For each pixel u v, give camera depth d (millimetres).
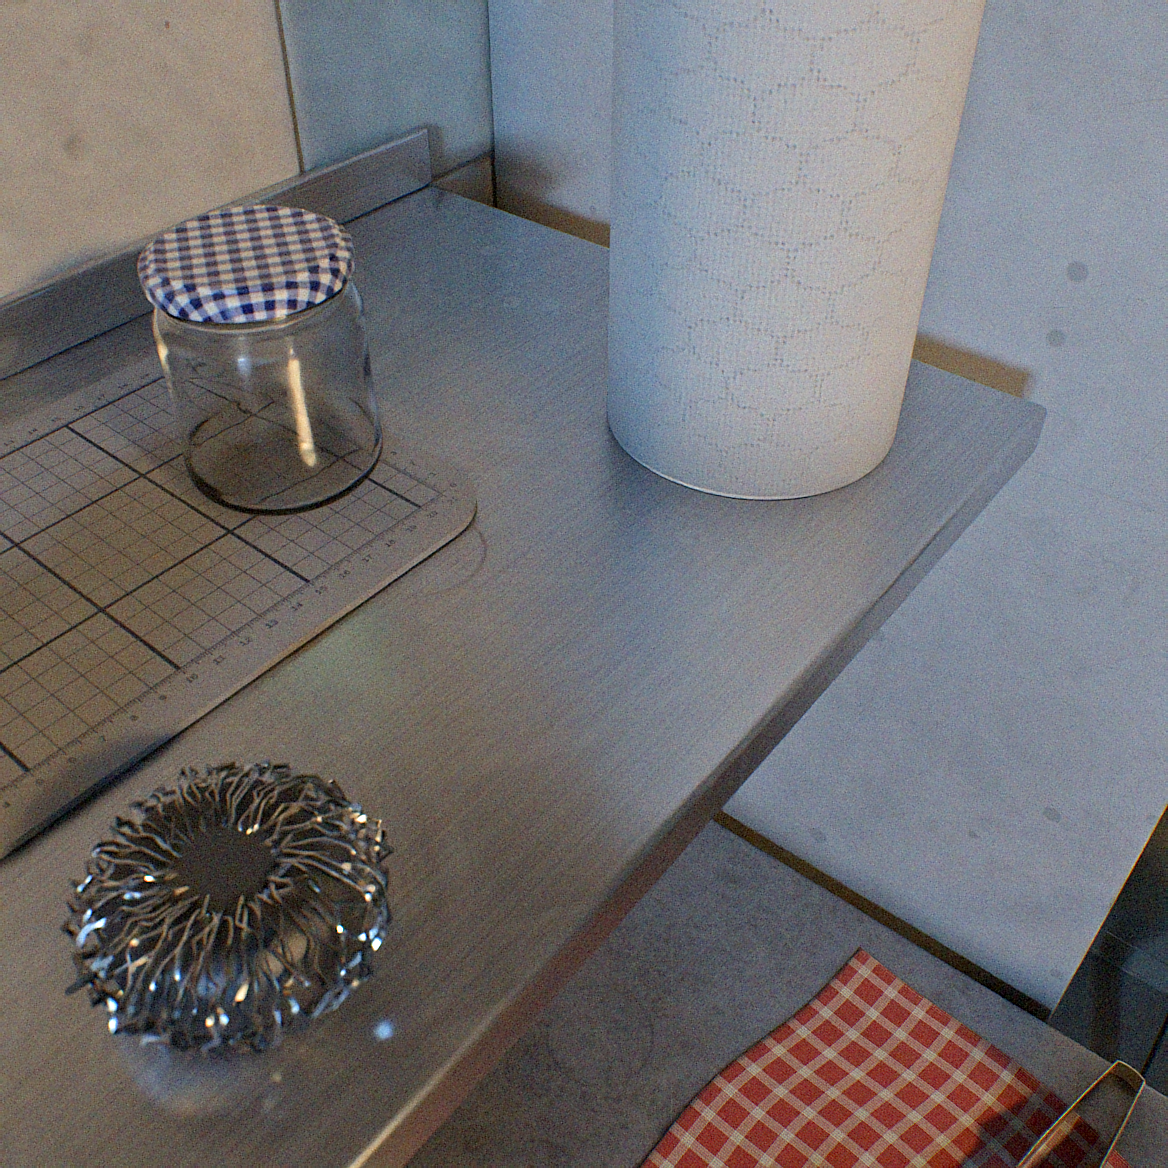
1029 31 441
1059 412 517
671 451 411
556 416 450
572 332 498
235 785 273
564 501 410
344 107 561
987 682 626
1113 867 638
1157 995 1697
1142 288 465
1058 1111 675
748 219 344
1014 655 605
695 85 327
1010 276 498
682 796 314
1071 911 676
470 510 400
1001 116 465
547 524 400
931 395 463
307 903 251
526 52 599
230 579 373
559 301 518
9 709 331
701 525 400
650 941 761
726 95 324
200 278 343
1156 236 451
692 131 336
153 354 484
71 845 301
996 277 502
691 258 360
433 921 285
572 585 377
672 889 791
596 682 345
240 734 329
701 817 323
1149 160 438
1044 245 481
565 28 576
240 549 384
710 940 762
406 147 588
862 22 306
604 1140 664
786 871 802
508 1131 668
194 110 498
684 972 744
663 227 362
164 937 242
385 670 348
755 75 317
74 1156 242
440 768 321
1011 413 454
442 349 487
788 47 311
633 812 310
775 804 805
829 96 318
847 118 323
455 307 514
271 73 520
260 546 386
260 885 256
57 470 417
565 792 315
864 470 420
